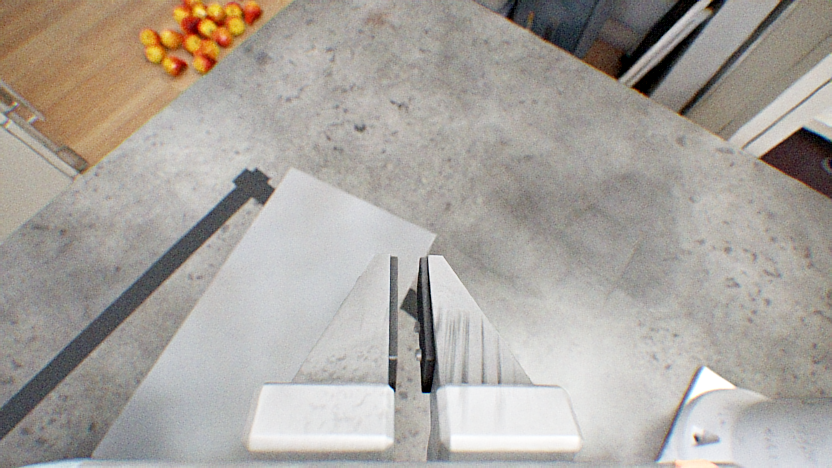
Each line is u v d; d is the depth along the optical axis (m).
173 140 0.682
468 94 0.736
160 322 0.577
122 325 0.574
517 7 1.409
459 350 0.088
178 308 0.585
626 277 0.624
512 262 0.626
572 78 0.757
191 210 0.639
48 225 0.622
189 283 0.598
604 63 1.761
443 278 0.106
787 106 0.702
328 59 0.754
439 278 0.106
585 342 0.587
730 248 0.647
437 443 0.075
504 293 0.609
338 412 0.072
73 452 0.517
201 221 0.633
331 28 0.780
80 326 0.572
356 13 0.796
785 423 0.415
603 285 0.618
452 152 0.692
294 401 0.073
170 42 1.659
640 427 0.550
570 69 0.765
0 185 0.924
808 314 0.613
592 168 0.690
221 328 0.573
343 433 0.070
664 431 0.549
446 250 0.630
